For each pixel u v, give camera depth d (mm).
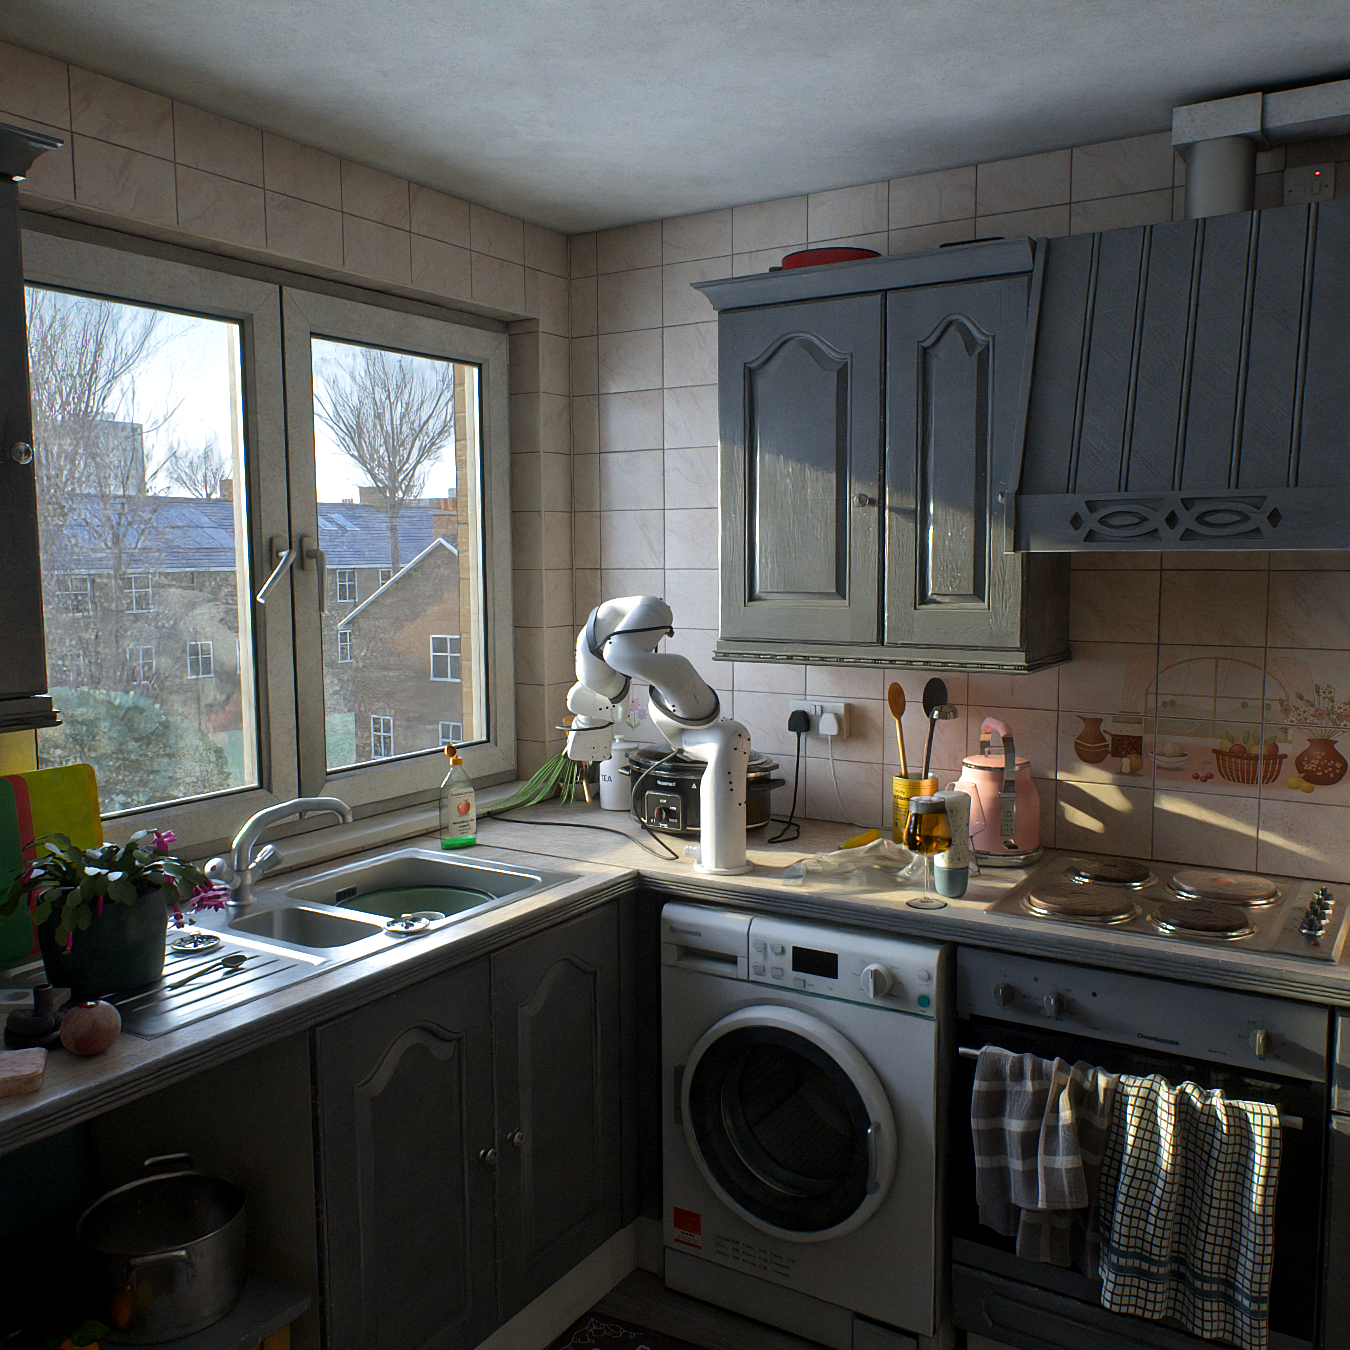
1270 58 2121
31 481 1757
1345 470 1991
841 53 2086
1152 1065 2077
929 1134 2276
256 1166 1987
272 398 2592
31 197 2088
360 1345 1991
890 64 2135
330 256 2606
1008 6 1910
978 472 2435
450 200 2902
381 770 2913
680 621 3207
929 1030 2258
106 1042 1642
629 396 3228
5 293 1713
